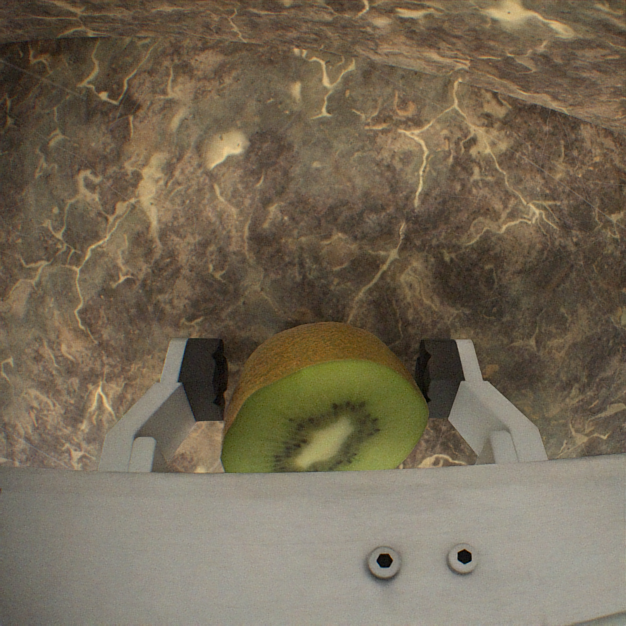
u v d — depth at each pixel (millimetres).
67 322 122
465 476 104
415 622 81
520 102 155
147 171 122
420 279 158
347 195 145
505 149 157
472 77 139
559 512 103
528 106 156
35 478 74
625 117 148
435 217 155
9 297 112
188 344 117
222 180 131
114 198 120
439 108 147
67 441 129
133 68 111
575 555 97
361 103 139
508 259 166
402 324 159
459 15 100
